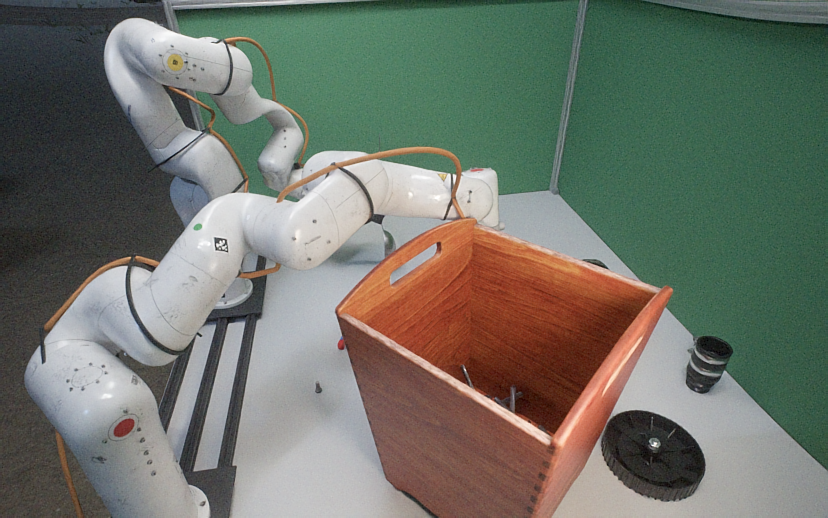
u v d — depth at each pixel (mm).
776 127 838
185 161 926
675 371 1004
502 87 1494
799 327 834
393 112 1489
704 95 986
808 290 811
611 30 1283
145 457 613
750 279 919
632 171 1250
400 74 1432
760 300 902
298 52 1365
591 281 699
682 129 1057
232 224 651
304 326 1153
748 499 784
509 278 793
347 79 1420
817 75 774
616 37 1264
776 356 882
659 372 1003
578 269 706
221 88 900
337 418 931
